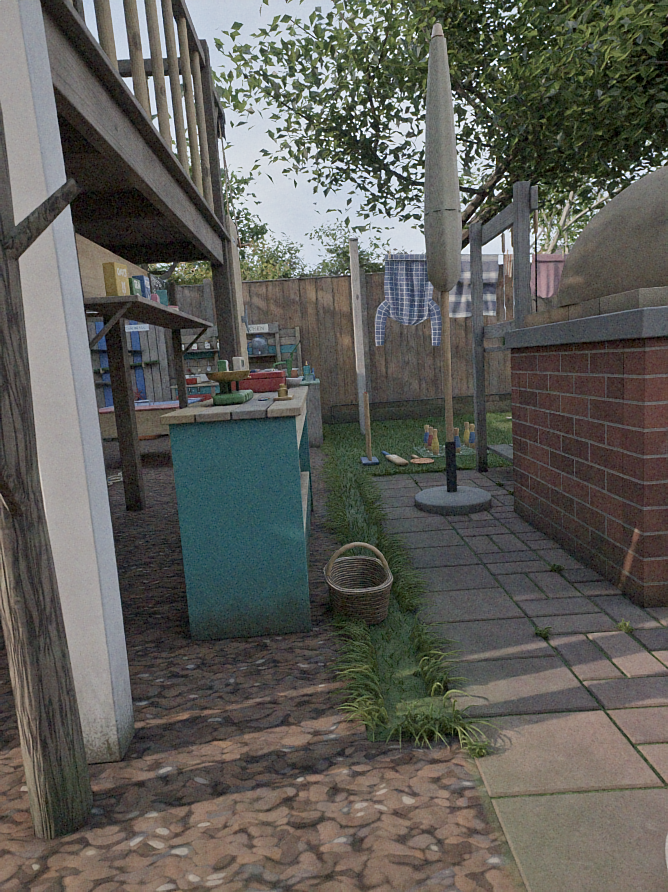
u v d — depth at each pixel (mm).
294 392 2407
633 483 1710
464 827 974
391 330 7100
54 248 1050
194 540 1646
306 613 1685
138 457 3372
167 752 1211
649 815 975
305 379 5759
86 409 1124
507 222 3088
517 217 2775
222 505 1634
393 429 6273
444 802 1028
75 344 1096
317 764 1143
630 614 1677
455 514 2807
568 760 1109
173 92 2383
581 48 5342
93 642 1155
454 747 1166
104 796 1103
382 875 896
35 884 930
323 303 7038
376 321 5886
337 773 1115
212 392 6666
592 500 1976
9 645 969
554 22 6233
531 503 2556
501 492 3188
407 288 5853
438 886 873
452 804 1023
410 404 7240
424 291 5880
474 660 1482
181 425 1599
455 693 1340
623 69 4897
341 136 6263
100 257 1902
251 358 7066
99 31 1552
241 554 1655
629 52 4976
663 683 1335
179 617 1860
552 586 1902
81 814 1040
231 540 1649
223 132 3648
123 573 2311
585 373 1962
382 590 1675
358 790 1069
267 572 1665
